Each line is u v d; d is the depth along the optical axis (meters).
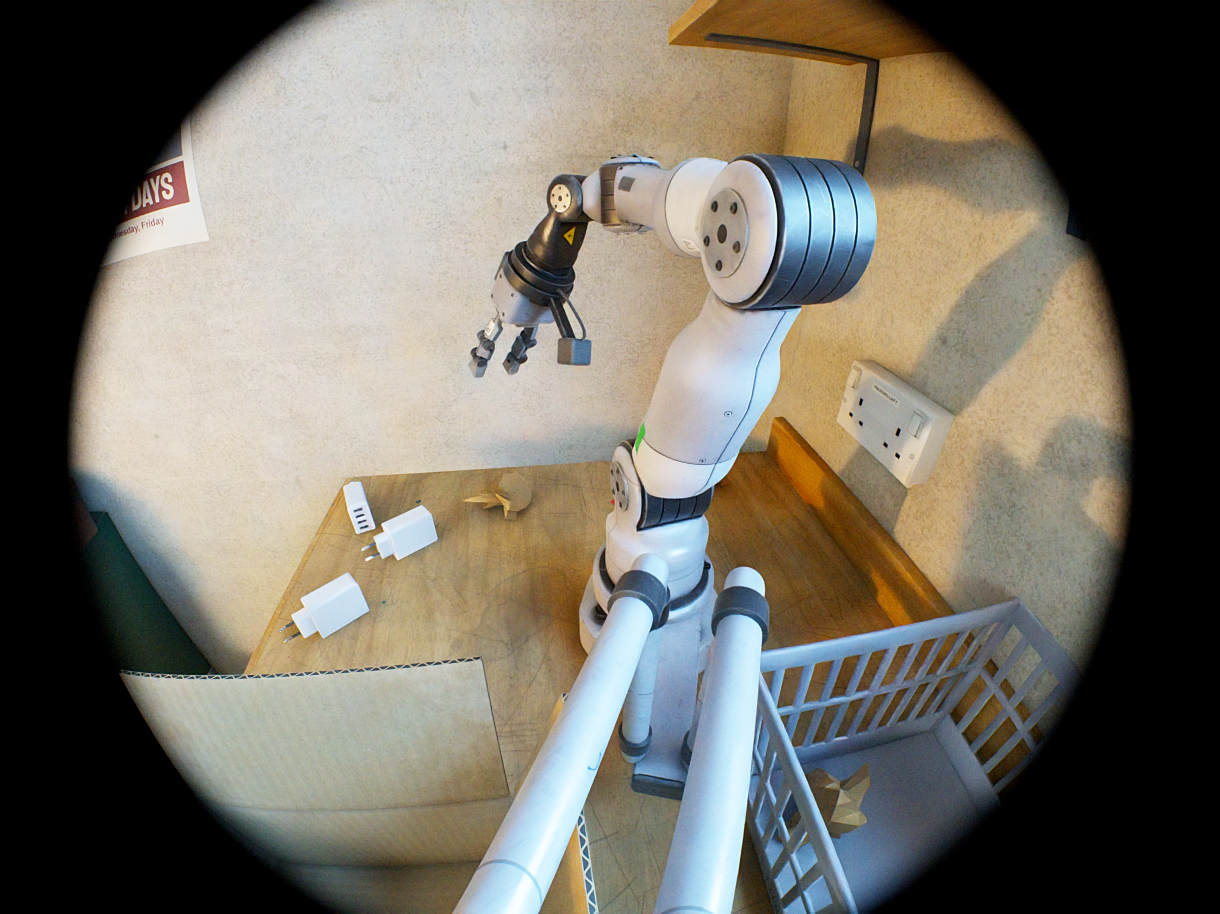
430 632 0.505
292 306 0.748
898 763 0.372
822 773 0.348
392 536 0.575
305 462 0.910
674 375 0.261
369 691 0.217
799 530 0.647
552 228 0.385
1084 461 0.296
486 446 0.939
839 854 0.314
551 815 0.110
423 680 0.219
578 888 0.145
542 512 0.681
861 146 0.513
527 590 0.558
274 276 0.717
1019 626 0.318
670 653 0.386
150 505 0.917
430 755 0.236
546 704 0.437
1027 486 0.351
